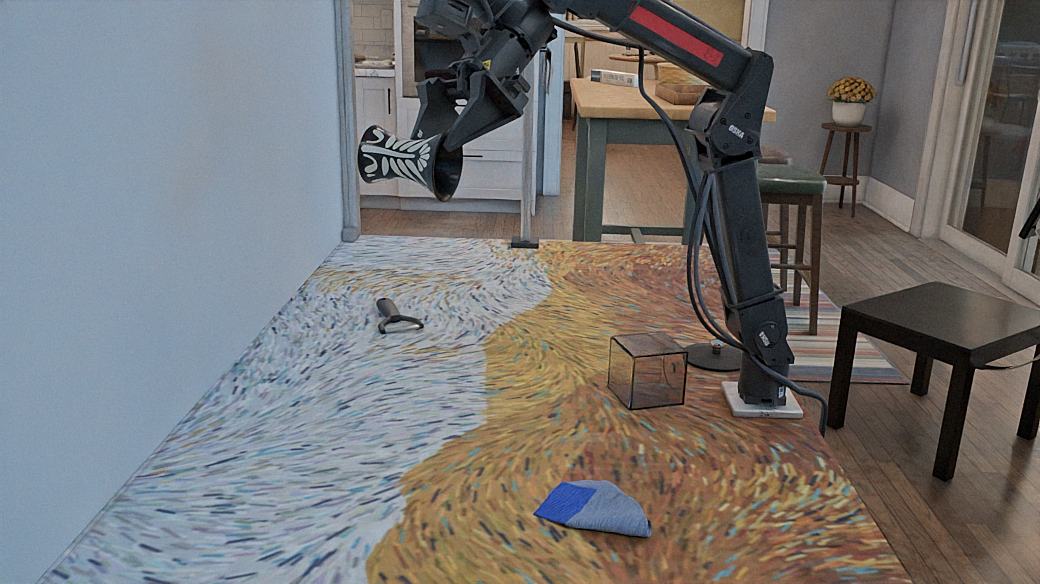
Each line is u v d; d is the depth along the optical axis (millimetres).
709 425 1100
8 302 725
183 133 1059
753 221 1051
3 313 719
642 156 7552
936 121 4858
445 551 836
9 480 734
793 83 5694
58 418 805
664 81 3992
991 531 2217
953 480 2454
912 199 5172
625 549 846
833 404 2718
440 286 1608
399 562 819
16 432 742
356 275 1660
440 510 903
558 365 1271
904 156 5314
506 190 5304
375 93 5166
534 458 1011
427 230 4972
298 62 1526
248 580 788
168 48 1010
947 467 2427
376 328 1396
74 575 790
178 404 1069
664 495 941
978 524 2246
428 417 1104
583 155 4264
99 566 803
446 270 1704
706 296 1588
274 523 874
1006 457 2587
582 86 3844
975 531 2215
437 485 950
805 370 3159
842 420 2736
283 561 816
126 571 797
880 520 2253
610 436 1066
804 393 1144
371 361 1269
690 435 1073
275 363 1255
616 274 1704
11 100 720
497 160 5248
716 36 976
